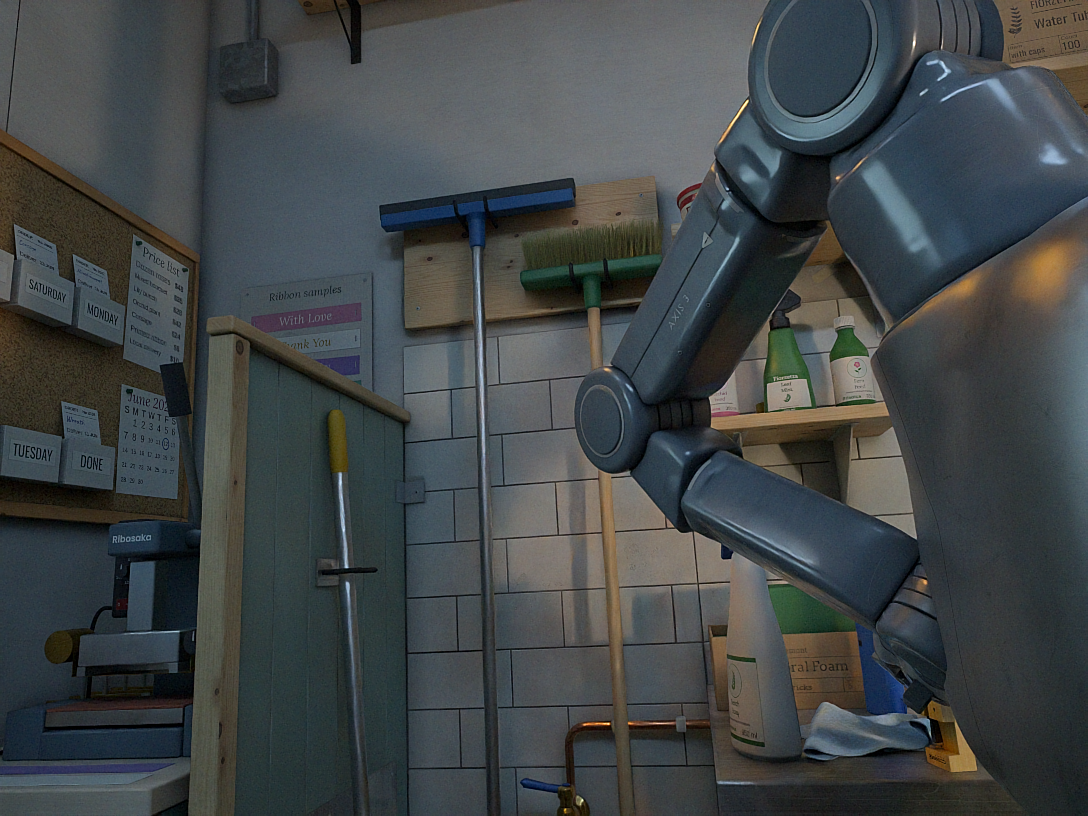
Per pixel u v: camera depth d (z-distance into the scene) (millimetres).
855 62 432
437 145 1670
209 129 1793
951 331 367
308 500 1132
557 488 1461
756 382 1431
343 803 1152
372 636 1308
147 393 1492
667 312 606
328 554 1178
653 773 1329
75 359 1324
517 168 1622
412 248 1599
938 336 377
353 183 1690
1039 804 322
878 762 768
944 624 425
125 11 1557
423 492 1503
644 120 1590
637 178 1536
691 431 650
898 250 419
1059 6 1231
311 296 1646
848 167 452
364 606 1288
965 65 412
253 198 1731
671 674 1356
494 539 1466
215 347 956
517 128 1642
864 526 506
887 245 426
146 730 983
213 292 1701
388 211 1566
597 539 1427
